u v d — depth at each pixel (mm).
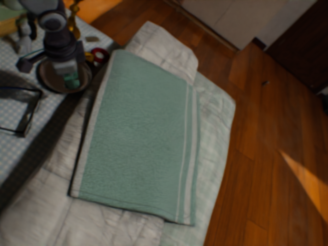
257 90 2358
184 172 650
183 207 609
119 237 462
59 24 373
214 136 807
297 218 1676
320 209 1862
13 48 714
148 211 503
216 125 854
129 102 627
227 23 2332
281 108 2411
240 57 2564
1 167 534
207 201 682
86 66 787
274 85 2611
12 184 527
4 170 534
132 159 556
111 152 534
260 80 2506
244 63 2533
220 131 850
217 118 883
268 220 1535
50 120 655
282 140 2109
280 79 2780
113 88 615
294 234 1578
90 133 530
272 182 1750
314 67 2881
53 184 451
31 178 446
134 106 631
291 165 1979
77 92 733
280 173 1851
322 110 2950
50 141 624
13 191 520
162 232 569
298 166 2023
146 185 535
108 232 457
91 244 429
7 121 595
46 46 432
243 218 1449
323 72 2877
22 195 414
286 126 2272
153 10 2246
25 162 566
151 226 516
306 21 2560
